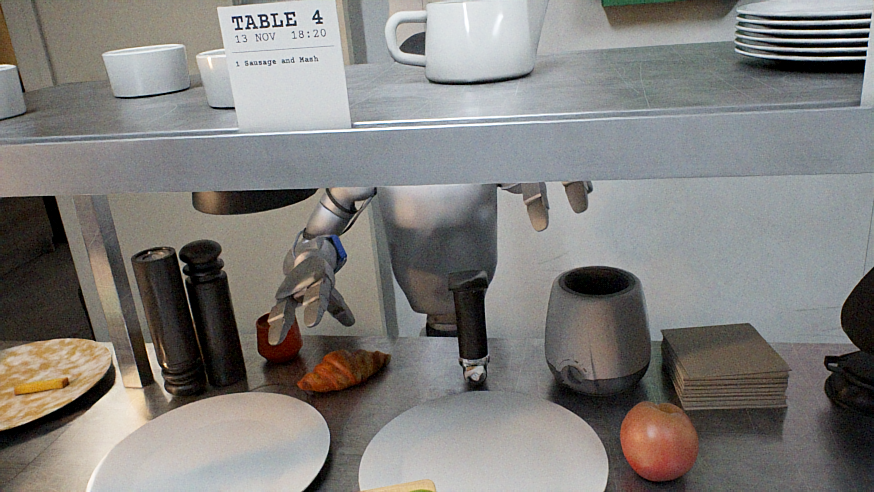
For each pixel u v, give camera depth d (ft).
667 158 1.382
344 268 6.818
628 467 2.506
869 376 2.695
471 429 2.760
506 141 1.427
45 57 6.682
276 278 6.981
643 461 2.333
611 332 2.771
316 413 2.886
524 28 1.988
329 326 7.081
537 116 1.437
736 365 2.786
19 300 12.230
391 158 1.484
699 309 7.045
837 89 1.492
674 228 6.795
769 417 2.706
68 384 3.481
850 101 1.322
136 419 3.053
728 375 2.739
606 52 2.414
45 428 3.166
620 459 2.550
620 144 1.388
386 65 2.586
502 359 3.271
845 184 6.368
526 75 2.050
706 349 2.917
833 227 6.523
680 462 2.320
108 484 2.595
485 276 3.030
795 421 2.671
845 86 1.515
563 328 2.848
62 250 14.555
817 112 1.303
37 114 2.128
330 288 3.304
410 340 3.514
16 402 3.362
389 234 4.063
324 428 2.786
